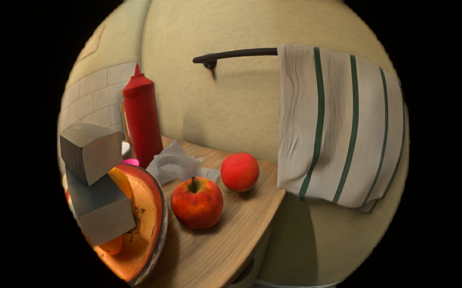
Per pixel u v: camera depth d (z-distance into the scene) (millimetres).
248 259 155
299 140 230
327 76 182
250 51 235
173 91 449
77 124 120
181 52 384
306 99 211
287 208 375
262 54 230
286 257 446
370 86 136
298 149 233
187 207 164
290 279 501
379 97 130
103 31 245
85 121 337
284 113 228
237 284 283
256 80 312
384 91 121
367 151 161
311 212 340
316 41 216
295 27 225
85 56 224
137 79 266
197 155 394
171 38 386
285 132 236
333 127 205
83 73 262
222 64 337
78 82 247
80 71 237
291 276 485
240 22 275
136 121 283
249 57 300
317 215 333
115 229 84
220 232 185
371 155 158
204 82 379
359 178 178
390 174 147
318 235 347
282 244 431
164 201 165
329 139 212
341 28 168
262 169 326
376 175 158
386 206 192
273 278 563
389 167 147
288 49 194
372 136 151
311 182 234
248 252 154
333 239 321
